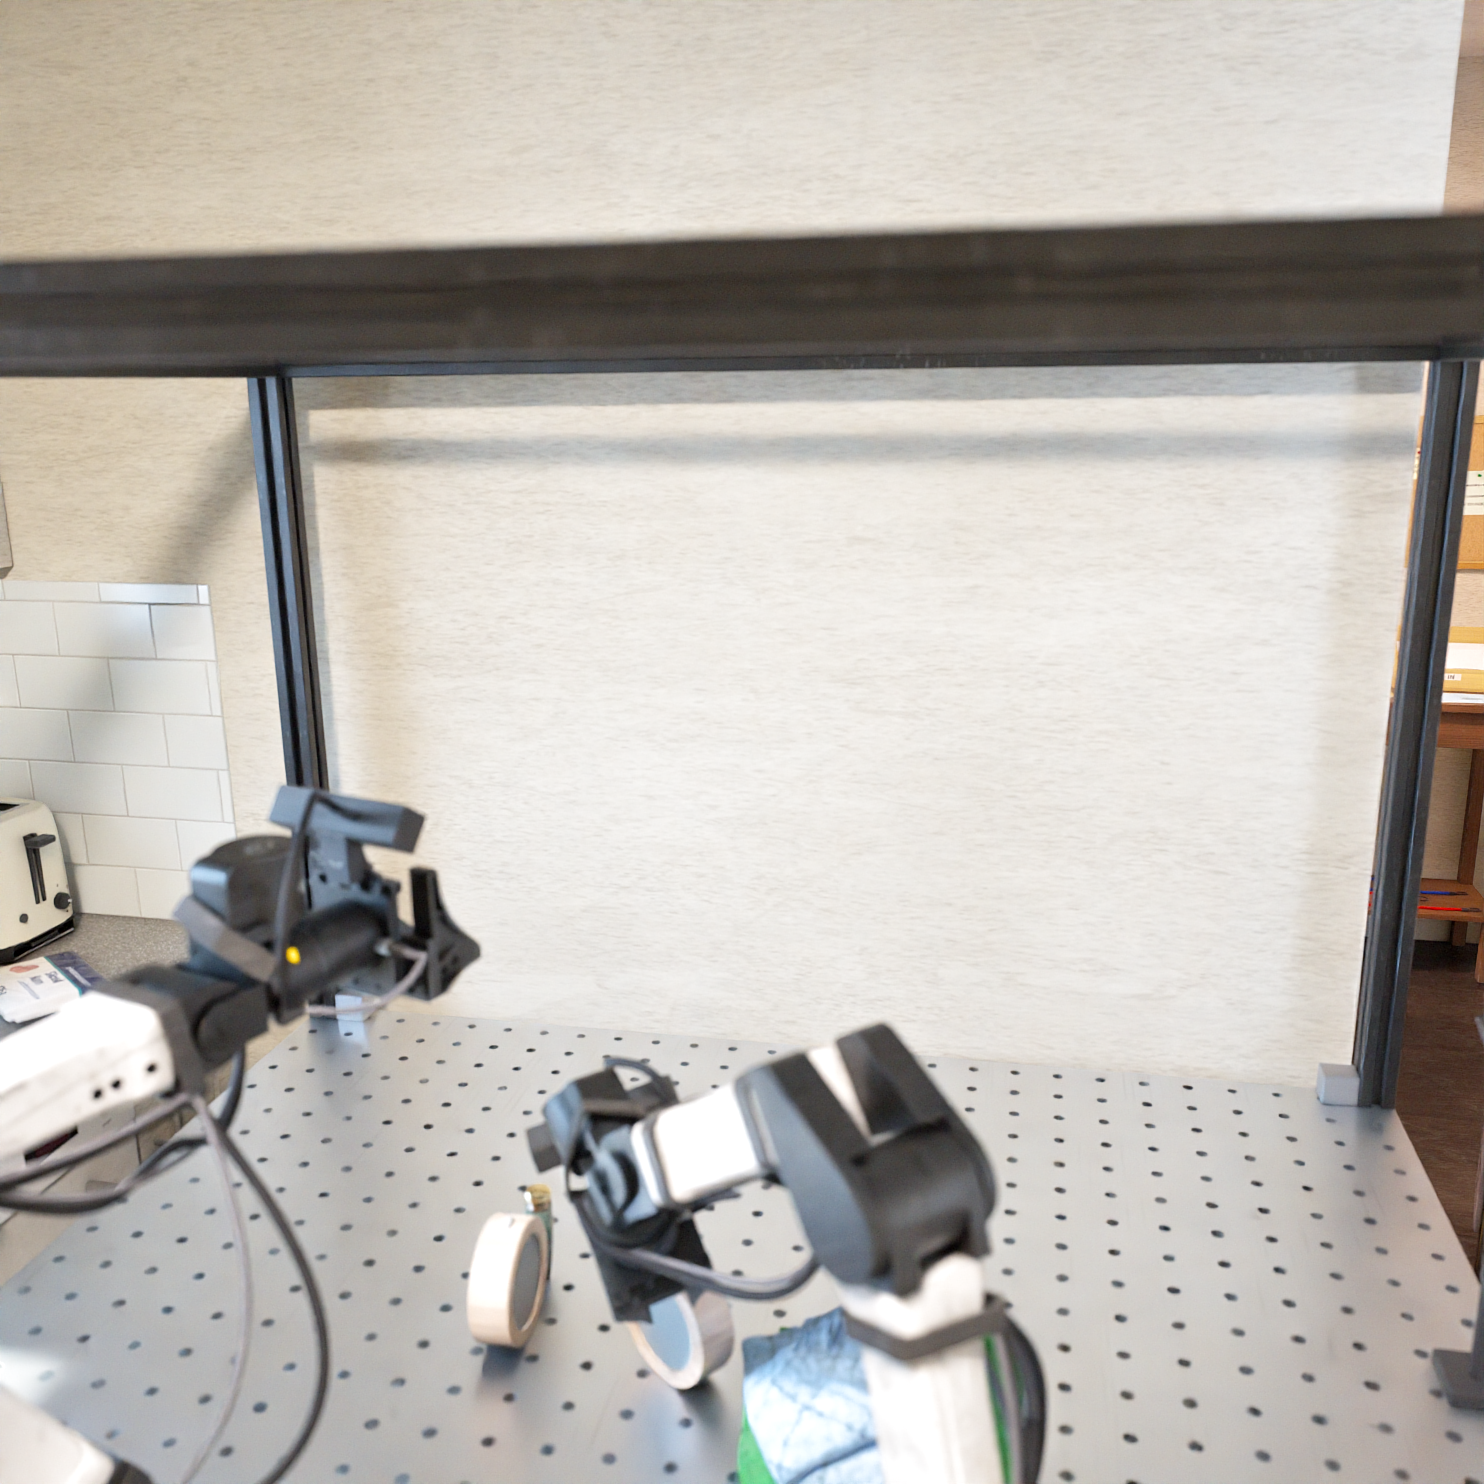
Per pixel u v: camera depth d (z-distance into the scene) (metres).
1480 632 3.935
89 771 1.986
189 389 1.813
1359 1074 1.627
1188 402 1.558
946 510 1.645
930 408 1.620
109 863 2.018
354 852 1.000
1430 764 1.516
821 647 1.718
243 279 0.533
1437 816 4.115
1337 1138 1.563
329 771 1.909
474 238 1.684
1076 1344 1.236
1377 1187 1.468
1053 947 1.750
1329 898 1.661
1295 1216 1.419
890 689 1.712
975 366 1.509
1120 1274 1.331
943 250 0.480
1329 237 0.455
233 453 1.822
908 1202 0.712
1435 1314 1.269
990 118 1.530
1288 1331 1.249
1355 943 1.668
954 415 1.616
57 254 1.806
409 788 1.889
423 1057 1.779
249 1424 1.153
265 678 1.895
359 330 0.529
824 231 0.487
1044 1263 1.349
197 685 1.914
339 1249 1.385
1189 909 1.701
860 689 1.721
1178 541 1.597
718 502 1.701
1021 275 0.485
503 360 1.622
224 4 1.679
